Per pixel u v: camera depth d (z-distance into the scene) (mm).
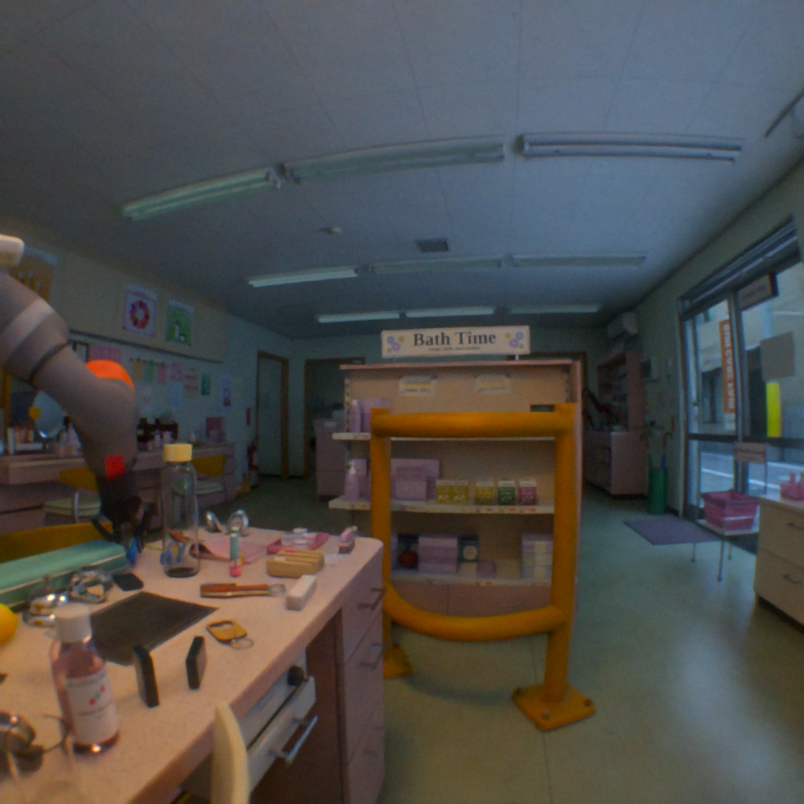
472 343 2359
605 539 3430
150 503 791
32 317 589
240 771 230
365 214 3077
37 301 609
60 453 2739
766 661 1319
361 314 6065
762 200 2331
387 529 1682
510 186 2633
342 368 2387
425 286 4864
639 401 5121
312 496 5888
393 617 1398
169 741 296
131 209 2632
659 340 4558
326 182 2603
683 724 1088
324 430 5476
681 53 1349
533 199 2788
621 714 1207
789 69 1266
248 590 649
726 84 1459
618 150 2054
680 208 2691
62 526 756
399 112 1929
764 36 1147
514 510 1989
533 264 3915
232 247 3587
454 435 1311
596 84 1629
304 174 2375
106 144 1945
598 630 1858
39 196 2329
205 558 824
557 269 4180
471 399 2341
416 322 6700
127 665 407
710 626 1710
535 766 1020
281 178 2523
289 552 811
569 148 2057
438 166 2311
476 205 2920
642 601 2122
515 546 2245
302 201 2843
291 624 561
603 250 3609
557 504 1350
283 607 617
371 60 1571
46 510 2420
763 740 913
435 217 3128
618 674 1459
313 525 4210
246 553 861
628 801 826
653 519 3971
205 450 4354
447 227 3302
